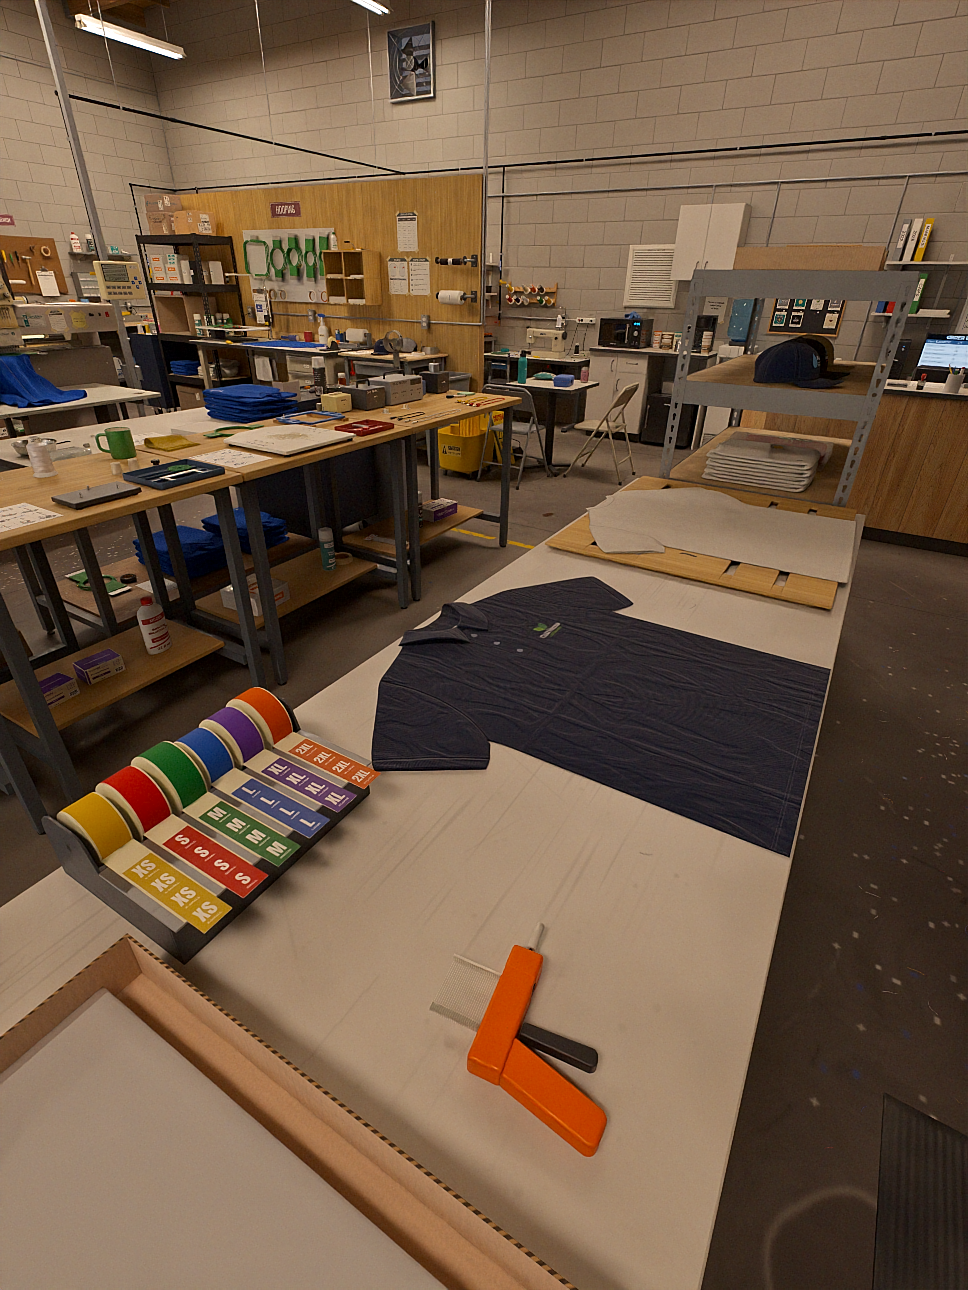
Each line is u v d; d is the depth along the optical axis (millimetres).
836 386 1971
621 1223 448
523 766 870
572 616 1256
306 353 5536
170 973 545
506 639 1170
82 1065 506
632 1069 536
